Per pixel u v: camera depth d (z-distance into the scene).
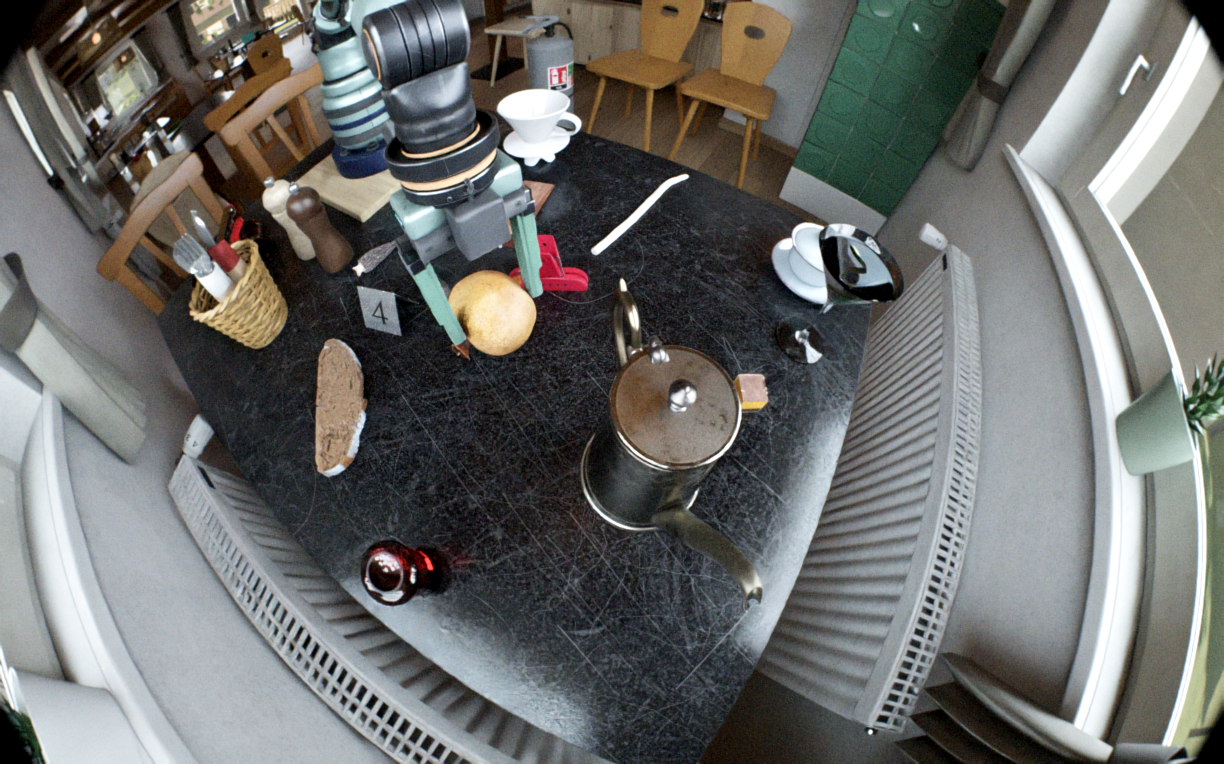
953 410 0.511
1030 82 0.431
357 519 0.364
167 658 0.160
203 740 0.119
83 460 0.204
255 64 1.507
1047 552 0.271
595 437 0.313
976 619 0.336
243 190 1.059
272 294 0.417
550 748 0.399
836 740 0.425
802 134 1.795
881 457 0.692
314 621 0.354
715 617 0.348
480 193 0.212
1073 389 0.316
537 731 0.434
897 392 0.740
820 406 0.450
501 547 0.367
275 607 0.349
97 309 0.454
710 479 0.407
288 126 1.046
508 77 2.237
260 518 0.480
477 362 0.449
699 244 0.546
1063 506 0.274
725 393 0.238
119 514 0.233
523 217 0.270
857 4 0.793
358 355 0.445
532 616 0.341
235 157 0.876
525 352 0.458
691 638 0.339
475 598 0.344
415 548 0.359
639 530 0.370
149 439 0.436
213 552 0.347
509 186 0.231
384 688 0.328
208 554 0.346
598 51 2.077
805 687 0.493
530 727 0.437
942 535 0.436
